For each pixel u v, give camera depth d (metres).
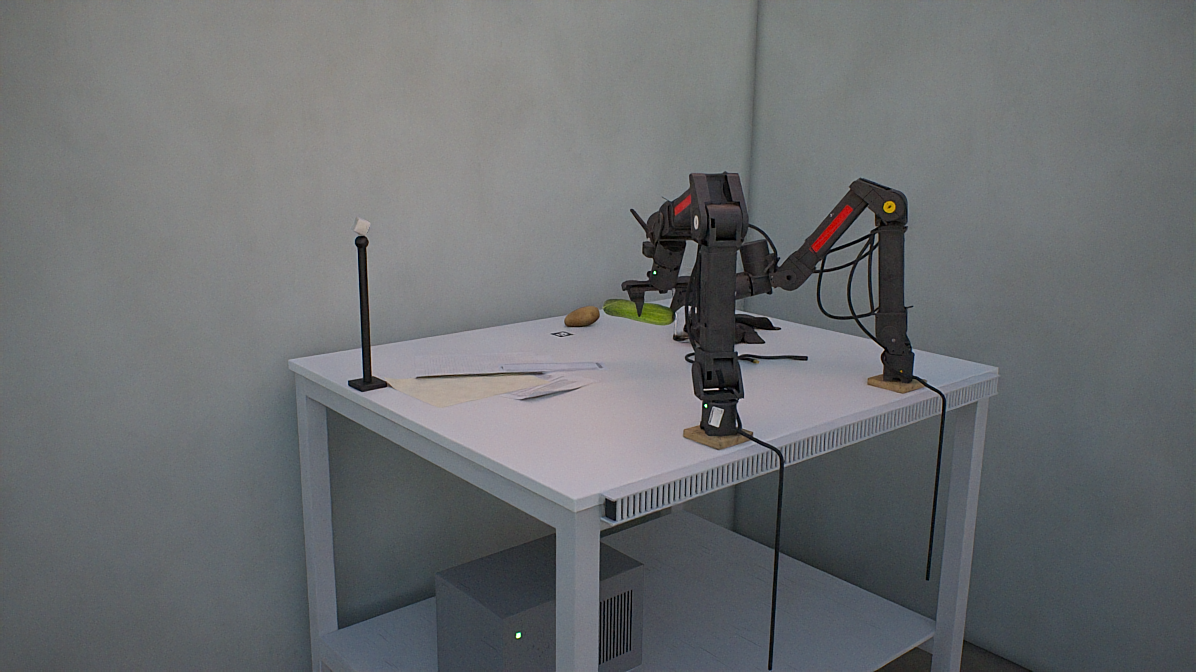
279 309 2.324
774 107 3.138
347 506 2.536
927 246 2.786
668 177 3.029
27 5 1.895
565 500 1.521
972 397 2.173
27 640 2.107
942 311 2.778
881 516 3.035
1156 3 2.252
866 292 2.965
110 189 2.047
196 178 2.151
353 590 2.594
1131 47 2.305
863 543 3.102
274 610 2.460
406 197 2.480
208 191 2.172
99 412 2.114
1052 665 2.668
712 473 1.657
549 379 2.137
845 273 3.015
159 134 2.087
